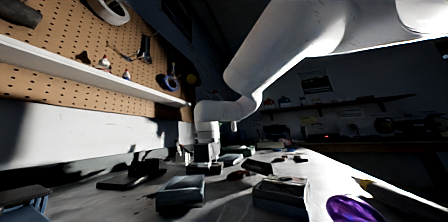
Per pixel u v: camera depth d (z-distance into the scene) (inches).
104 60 16.28
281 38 5.53
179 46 38.57
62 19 14.88
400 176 53.79
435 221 4.60
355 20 6.05
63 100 13.80
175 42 36.99
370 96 57.80
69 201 9.08
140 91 19.01
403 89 59.17
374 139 44.68
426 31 4.90
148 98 22.50
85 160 14.60
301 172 13.09
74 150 14.50
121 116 19.79
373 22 6.06
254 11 56.19
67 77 13.91
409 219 5.77
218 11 55.42
